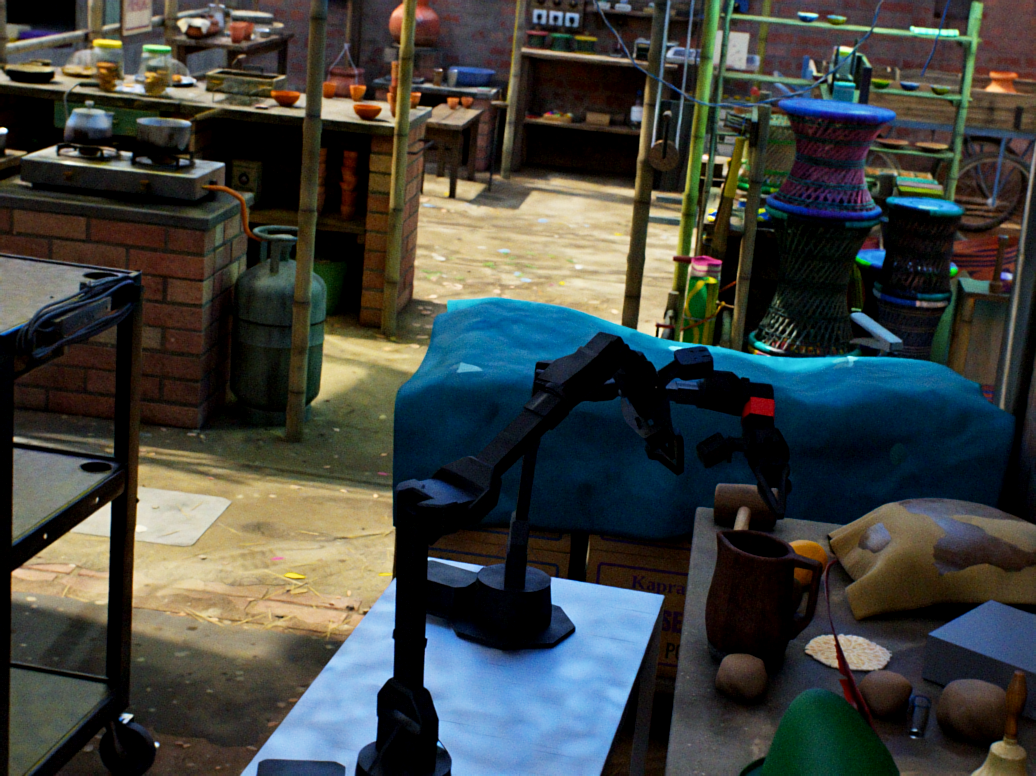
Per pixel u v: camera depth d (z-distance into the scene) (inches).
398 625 88.99
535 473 152.34
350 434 237.22
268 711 157.84
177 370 231.16
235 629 173.85
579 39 463.78
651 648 124.11
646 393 93.56
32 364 123.36
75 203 227.21
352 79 465.97
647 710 125.31
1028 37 457.42
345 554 195.62
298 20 480.40
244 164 301.46
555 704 105.99
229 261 238.34
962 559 110.05
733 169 217.52
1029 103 395.94
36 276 131.31
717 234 219.20
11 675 143.61
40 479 133.60
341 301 309.54
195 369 230.82
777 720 95.33
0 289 126.64
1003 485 147.48
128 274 133.65
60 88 289.30
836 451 148.42
